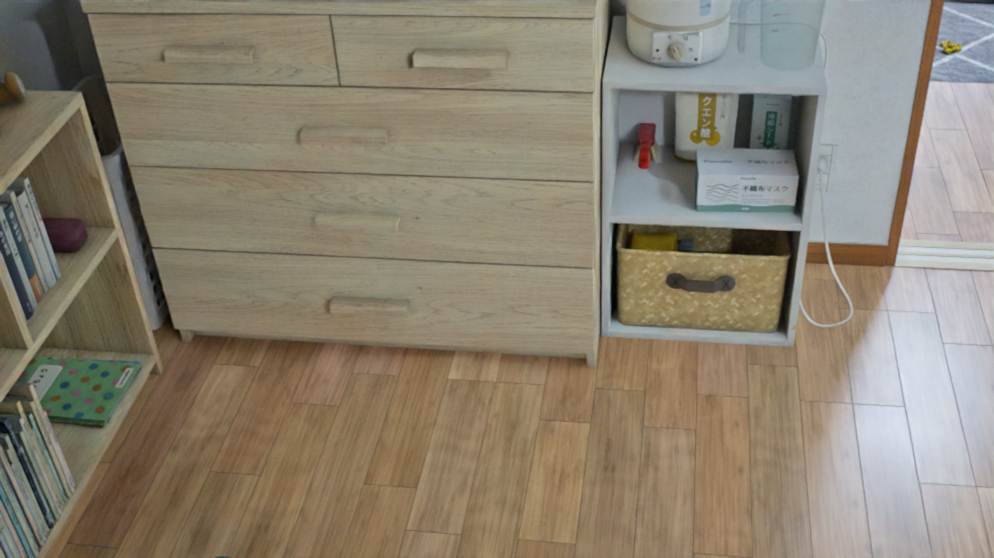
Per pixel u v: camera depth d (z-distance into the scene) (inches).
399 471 87.72
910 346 96.29
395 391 95.02
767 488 84.47
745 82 83.53
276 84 83.56
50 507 81.31
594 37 78.25
